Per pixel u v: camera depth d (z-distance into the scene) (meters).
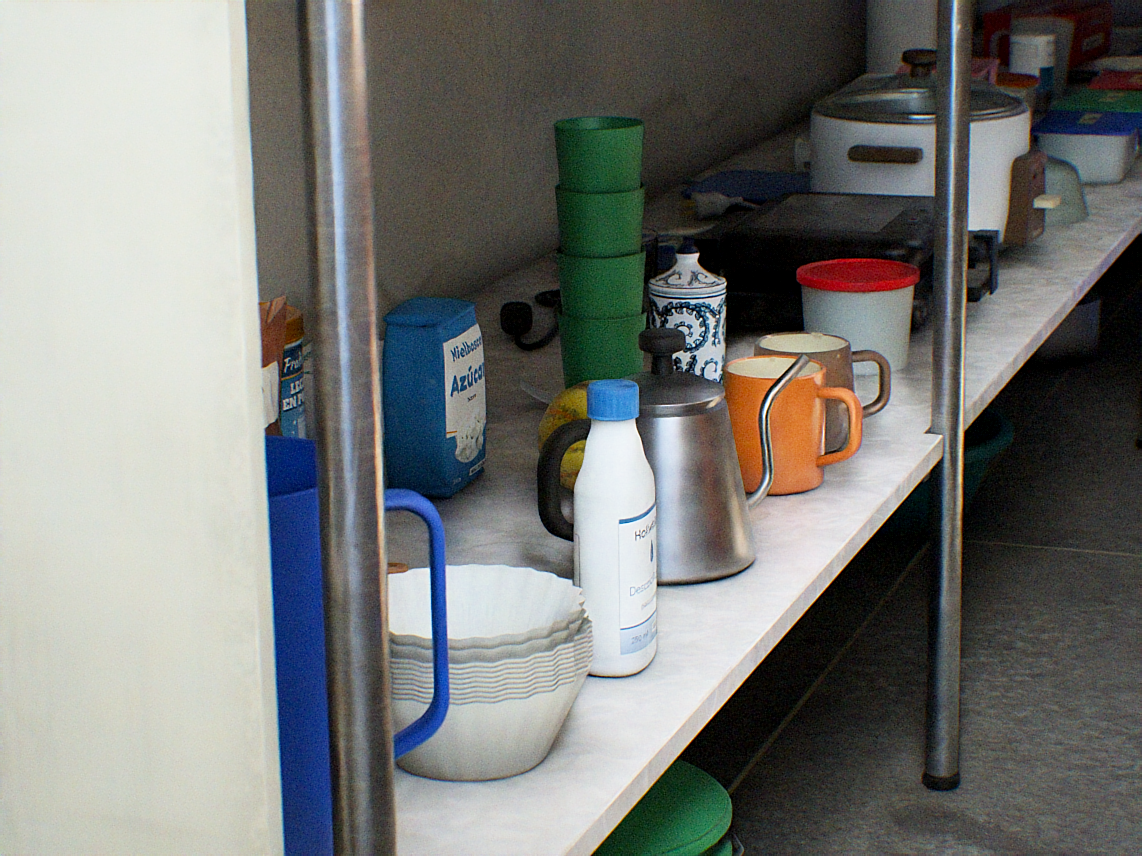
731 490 1.959
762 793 2.422
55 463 1.188
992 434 3.263
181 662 1.191
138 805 1.217
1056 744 2.524
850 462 2.256
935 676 2.396
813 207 2.815
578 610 1.593
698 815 1.877
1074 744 2.523
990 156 2.983
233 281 1.136
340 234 1.151
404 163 2.756
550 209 3.158
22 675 1.222
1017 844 2.304
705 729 2.576
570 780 1.594
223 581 1.174
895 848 2.300
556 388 2.521
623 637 1.751
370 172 1.155
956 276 2.304
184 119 1.126
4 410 1.191
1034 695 2.649
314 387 1.178
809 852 2.295
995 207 3.002
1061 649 2.777
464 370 2.166
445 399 2.146
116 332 1.162
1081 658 2.750
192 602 1.182
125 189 1.143
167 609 1.187
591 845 1.536
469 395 2.178
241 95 1.124
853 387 2.283
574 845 1.508
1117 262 4.696
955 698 2.403
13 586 1.212
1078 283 2.938
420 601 1.671
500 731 1.574
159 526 1.178
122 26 1.125
